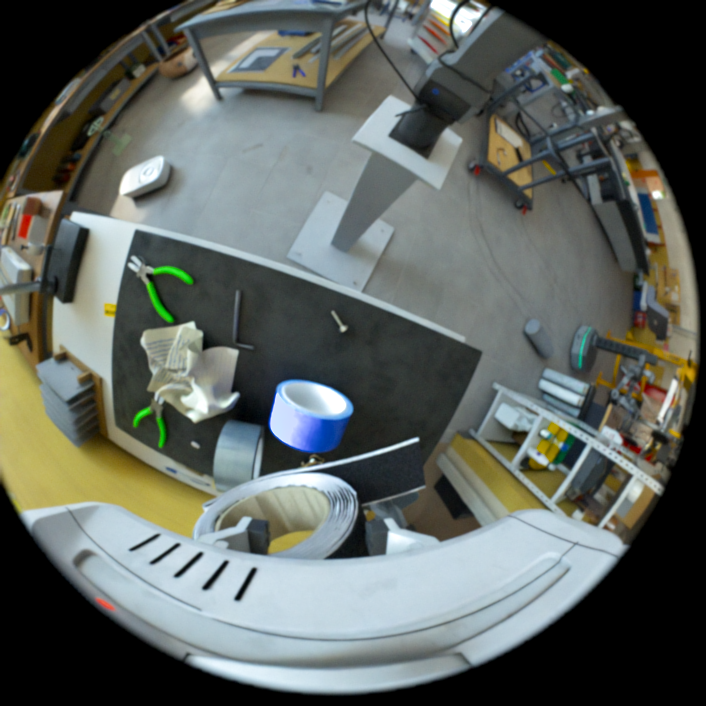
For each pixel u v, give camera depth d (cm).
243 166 104.1
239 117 95.2
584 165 41.2
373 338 31.9
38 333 27.4
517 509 69.7
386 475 16.7
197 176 101.1
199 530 9.2
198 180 101.8
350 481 16.9
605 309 164.7
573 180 50.4
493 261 130.3
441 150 28.6
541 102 99.0
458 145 28.6
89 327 33.4
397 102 26.0
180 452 32.0
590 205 134.8
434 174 29.4
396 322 31.8
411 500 34.8
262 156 104.2
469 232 125.0
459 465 131.7
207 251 27.3
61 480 14.9
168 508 33.6
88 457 28.5
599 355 176.5
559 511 48.4
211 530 9.5
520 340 144.2
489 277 131.8
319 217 113.8
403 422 35.0
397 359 32.8
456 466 133.9
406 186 38.3
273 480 16.3
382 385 33.3
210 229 109.2
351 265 120.2
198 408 26.5
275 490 15.0
